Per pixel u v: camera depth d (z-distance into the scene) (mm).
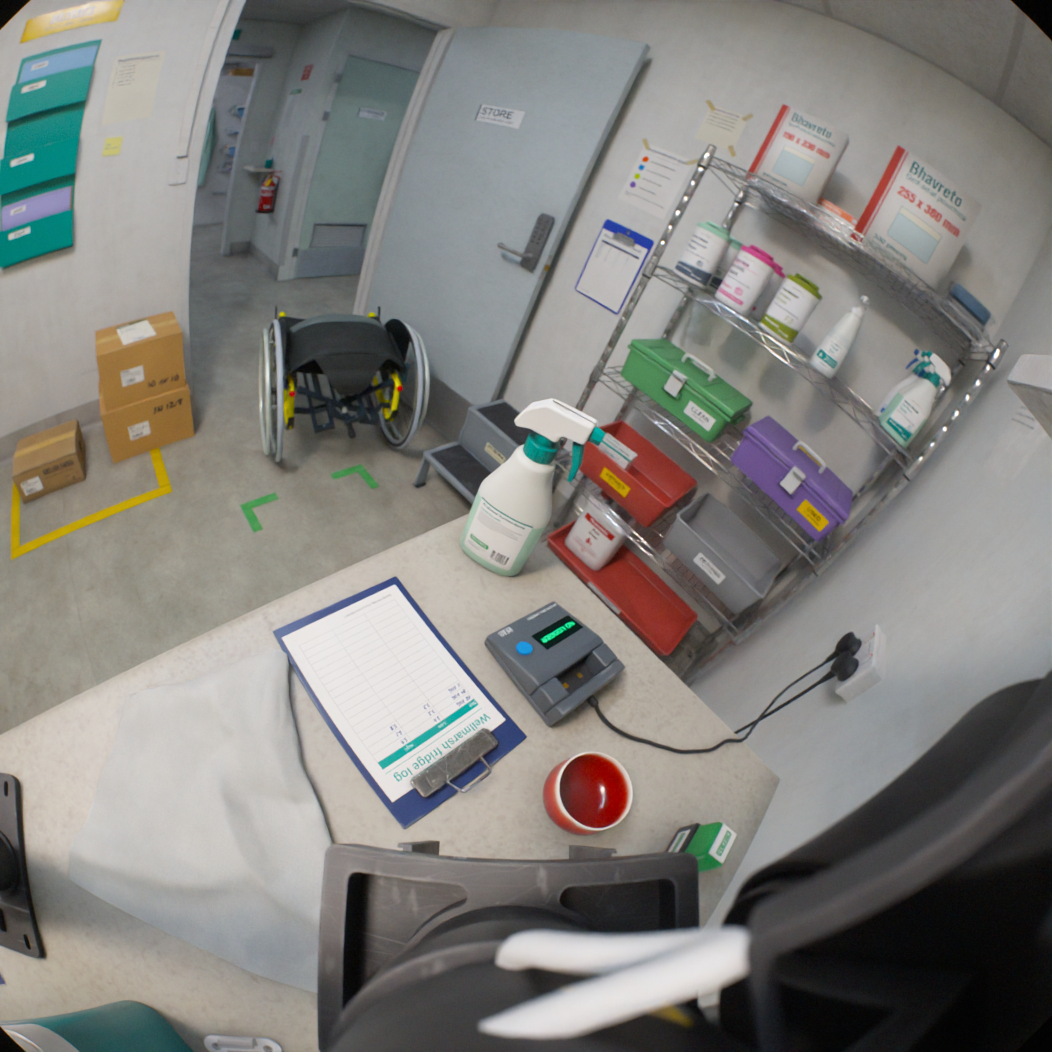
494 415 1839
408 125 1546
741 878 360
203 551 1328
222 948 187
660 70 954
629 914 92
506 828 363
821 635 784
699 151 1055
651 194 1240
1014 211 438
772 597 1496
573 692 449
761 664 1006
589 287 1553
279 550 1463
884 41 391
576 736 458
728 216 1082
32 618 840
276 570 1406
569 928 56
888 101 543
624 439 1639
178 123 820
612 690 516
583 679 490
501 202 1493
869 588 713
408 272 1935
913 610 489
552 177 1327
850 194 815
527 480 480
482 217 1574
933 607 436
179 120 812
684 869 91
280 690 361
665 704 525
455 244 1710
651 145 1144
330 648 426
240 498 1540
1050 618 193
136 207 963
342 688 402
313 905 242
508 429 1800
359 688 409
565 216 1385
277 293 2862
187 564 1268
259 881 238
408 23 1758
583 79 1042
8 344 825
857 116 649
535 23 1076
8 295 706
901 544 692
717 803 442
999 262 565
